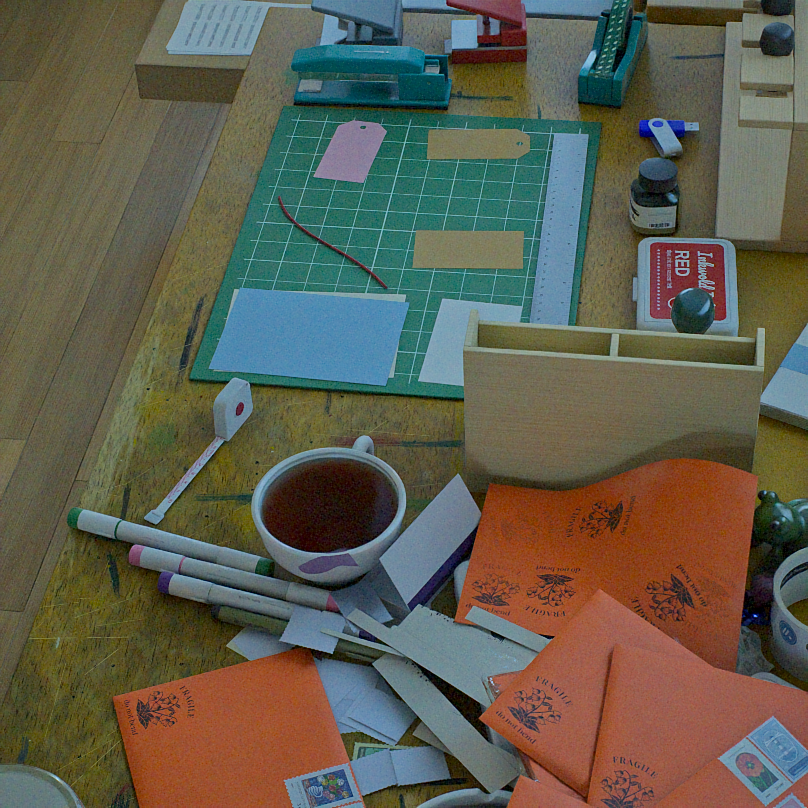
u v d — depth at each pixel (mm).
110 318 2715
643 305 1492
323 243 1594
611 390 1292
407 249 1585
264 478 1307
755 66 1540
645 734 1159
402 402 1452
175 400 1464
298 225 1612
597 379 1287
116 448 1427
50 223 2885
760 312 1512
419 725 1223
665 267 1525
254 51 1824
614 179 1650
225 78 2717
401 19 1813
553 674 1185
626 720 1164
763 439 1407
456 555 1311
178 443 1428
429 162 1674
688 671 1194
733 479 1260
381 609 1281
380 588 1312
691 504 1263
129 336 2684
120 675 1266
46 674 1269
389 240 1595
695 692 1184
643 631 1217
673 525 1263
